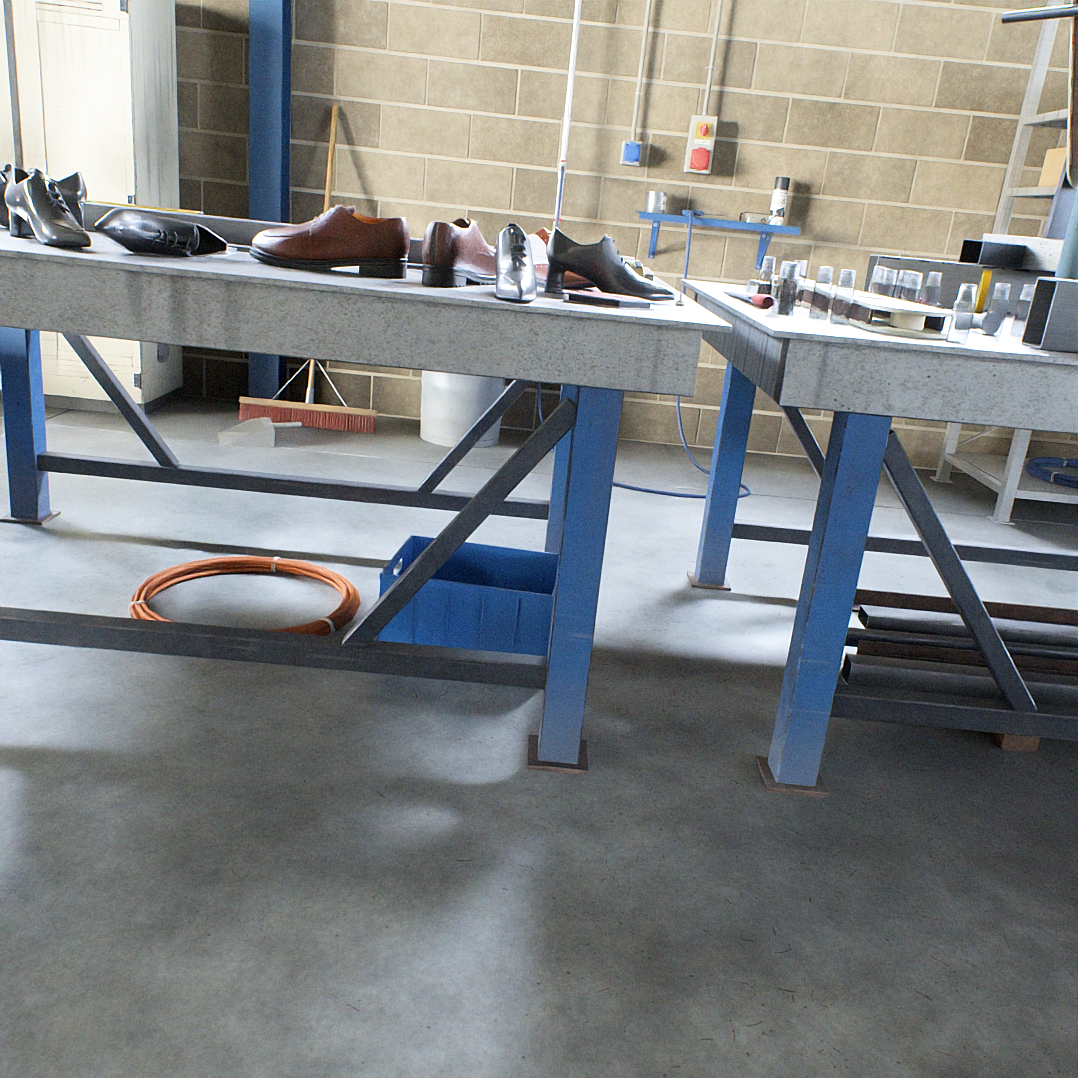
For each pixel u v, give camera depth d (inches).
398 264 75.02
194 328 68.00
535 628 89.80
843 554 72.54
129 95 157.13
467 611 90.05
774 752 79.52
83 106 157.90
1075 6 92.40
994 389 68.79
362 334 68.01
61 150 159.89
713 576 120.02
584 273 76.00
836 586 73.31
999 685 77.02
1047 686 89.35
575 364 68.50
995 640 75.35
